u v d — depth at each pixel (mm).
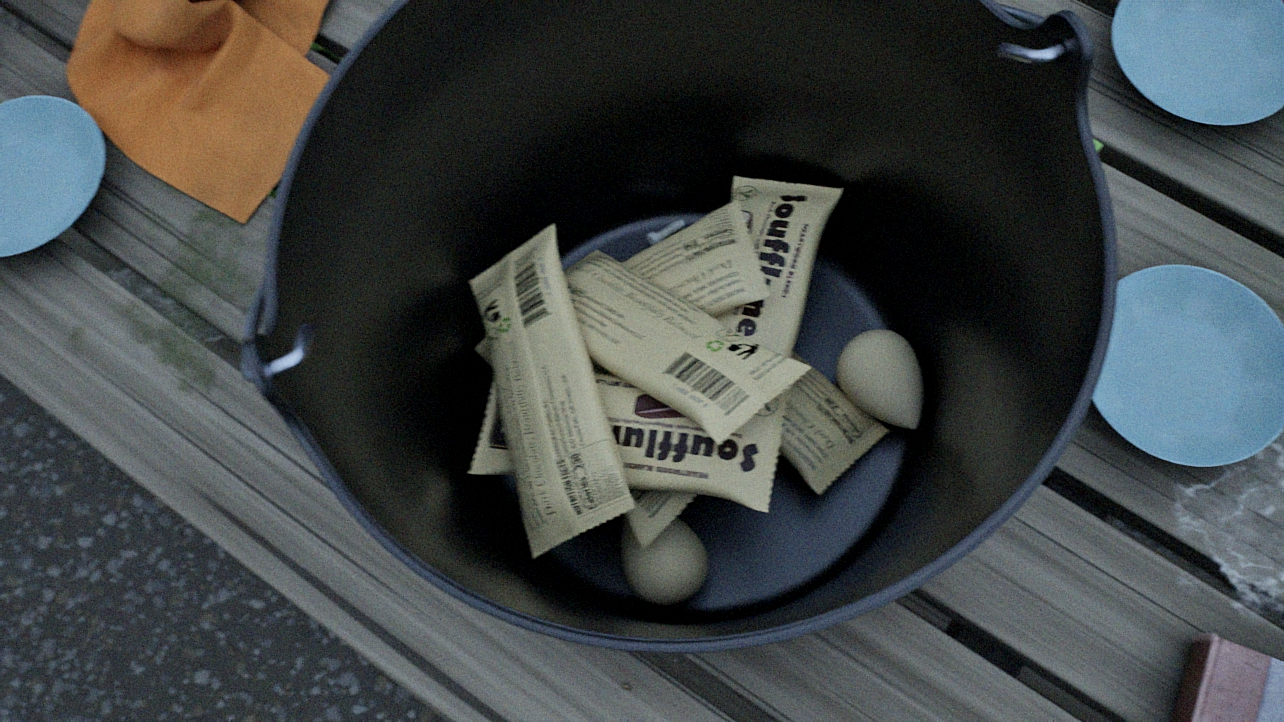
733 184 652
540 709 610
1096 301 438
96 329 708
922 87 540
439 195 580
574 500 544
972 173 540
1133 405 640
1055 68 459
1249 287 664
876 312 668
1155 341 651
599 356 577
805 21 553
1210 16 725
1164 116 707
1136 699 590
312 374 473
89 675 1415
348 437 476
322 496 660
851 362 620
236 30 745
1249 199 683
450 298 622
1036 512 628
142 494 1493
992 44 491
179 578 1451
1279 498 620
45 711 1403
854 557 615
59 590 1456
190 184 737
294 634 1416
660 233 687
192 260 720
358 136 513
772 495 637
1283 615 614
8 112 749
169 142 750
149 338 703
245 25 748
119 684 1409
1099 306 433
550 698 612
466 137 575
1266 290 662
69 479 1508
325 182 500
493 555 545
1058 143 474
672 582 584
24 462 1521
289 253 475
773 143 635
